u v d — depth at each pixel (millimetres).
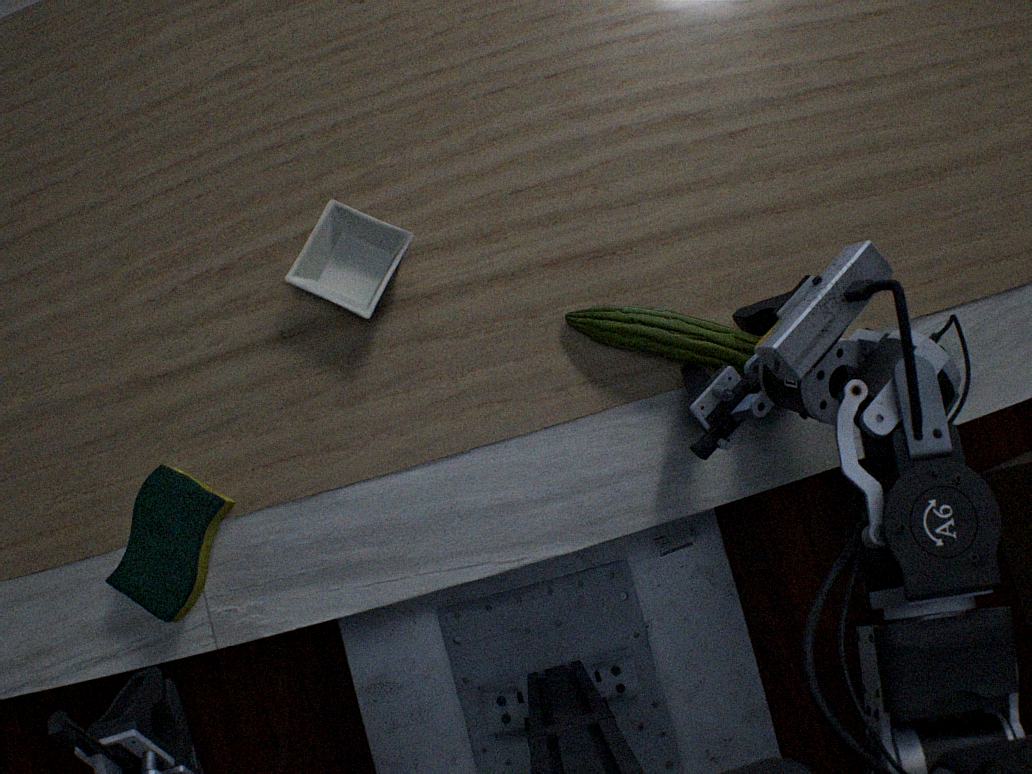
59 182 678
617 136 680
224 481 620
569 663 849
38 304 653
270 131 684
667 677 855
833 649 1307
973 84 694
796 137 680
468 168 674
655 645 862
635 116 684
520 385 634
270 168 676
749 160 675
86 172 680
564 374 636
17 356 643
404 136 681
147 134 687
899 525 383
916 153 677
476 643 855
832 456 622
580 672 765
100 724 421
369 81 694
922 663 374
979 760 265
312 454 624
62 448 626
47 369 641
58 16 721
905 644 377
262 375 638
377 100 689
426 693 853
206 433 628
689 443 626
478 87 691
